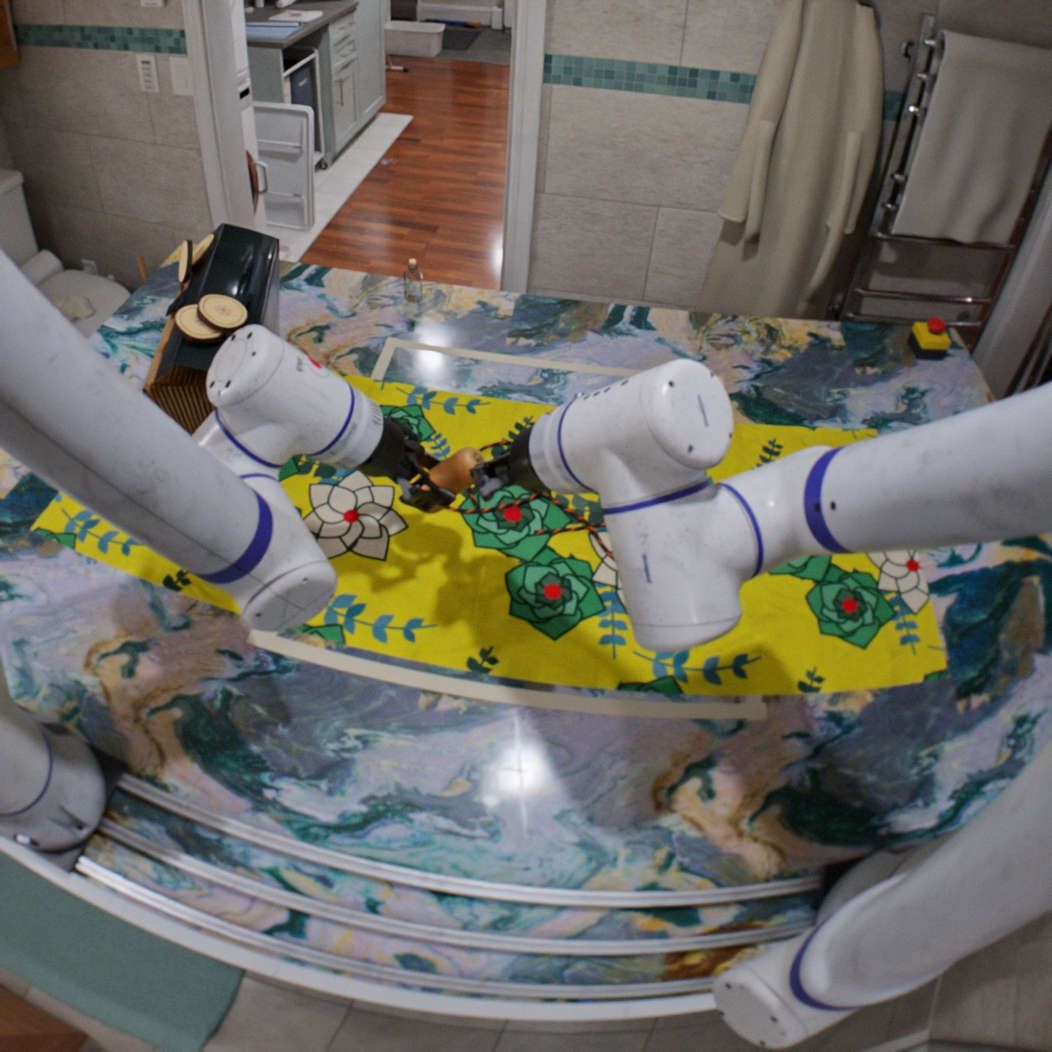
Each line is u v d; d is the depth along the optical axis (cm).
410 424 110.5
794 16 128.2
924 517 35.0
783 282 149.1
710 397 53.1
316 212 343.3
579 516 91.4
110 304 193.4
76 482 37.5
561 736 60.9
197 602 76.3
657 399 51.0
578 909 39.1
